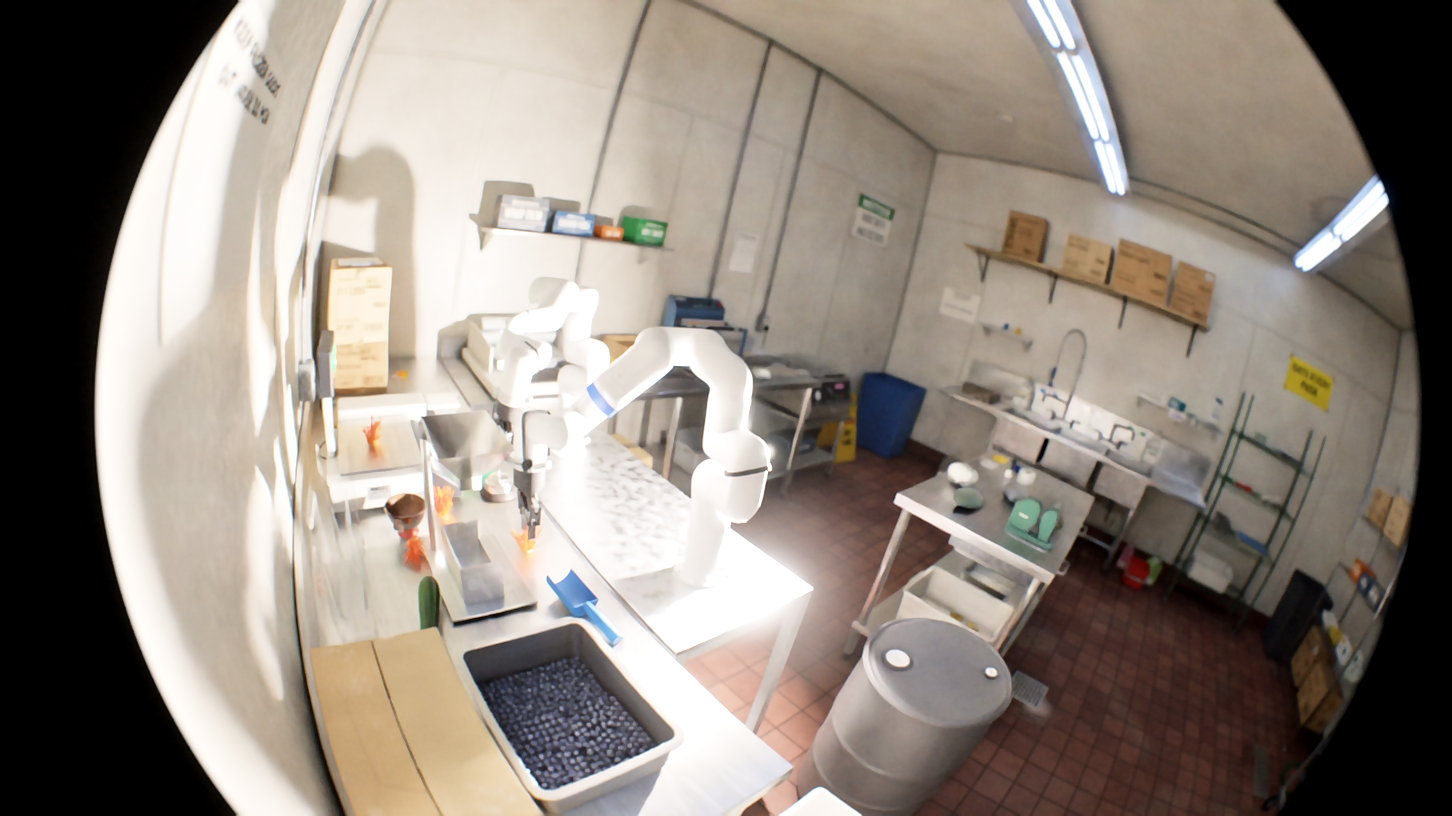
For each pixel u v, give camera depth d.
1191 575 2.852
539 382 2.040
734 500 1.071
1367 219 0.757
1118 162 2.748
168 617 0.103
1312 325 2.108
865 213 4.208
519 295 2.458
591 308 1.503
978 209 4.422
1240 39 0.713
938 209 4.724
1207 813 0.914
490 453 0.791
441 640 0.585
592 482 1.570
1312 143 0.856
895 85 3.152
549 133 2.187
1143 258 3.090
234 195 0.272
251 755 0.139
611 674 0.755
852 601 2.641
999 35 1.868
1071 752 1.588
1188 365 3.148
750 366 3.380
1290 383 2.360
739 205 3.255
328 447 0.988
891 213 4.477
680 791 0.615
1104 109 2.063
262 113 0.277
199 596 0.170
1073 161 3.327
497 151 2.039
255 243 0.429
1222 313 2.844
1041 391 4.171
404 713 0.436
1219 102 1.261
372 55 1.307
